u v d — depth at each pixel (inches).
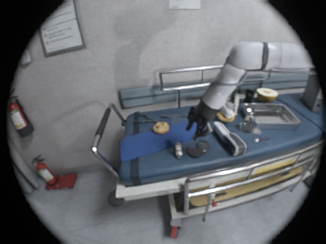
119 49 36.26
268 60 12.26
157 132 30.51
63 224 40.98
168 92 44.54
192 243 36.27
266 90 39.35
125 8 31.09
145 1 30.90
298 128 28.68
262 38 39.66
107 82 40.62
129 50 36.83
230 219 40.69
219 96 16.29
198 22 35.33
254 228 37.14
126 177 22.58
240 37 38.86
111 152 55.96
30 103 39.39
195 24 35.53
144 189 23.53
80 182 56.00
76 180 56.88
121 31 33.90
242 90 48.34
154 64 39.96
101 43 34.63
